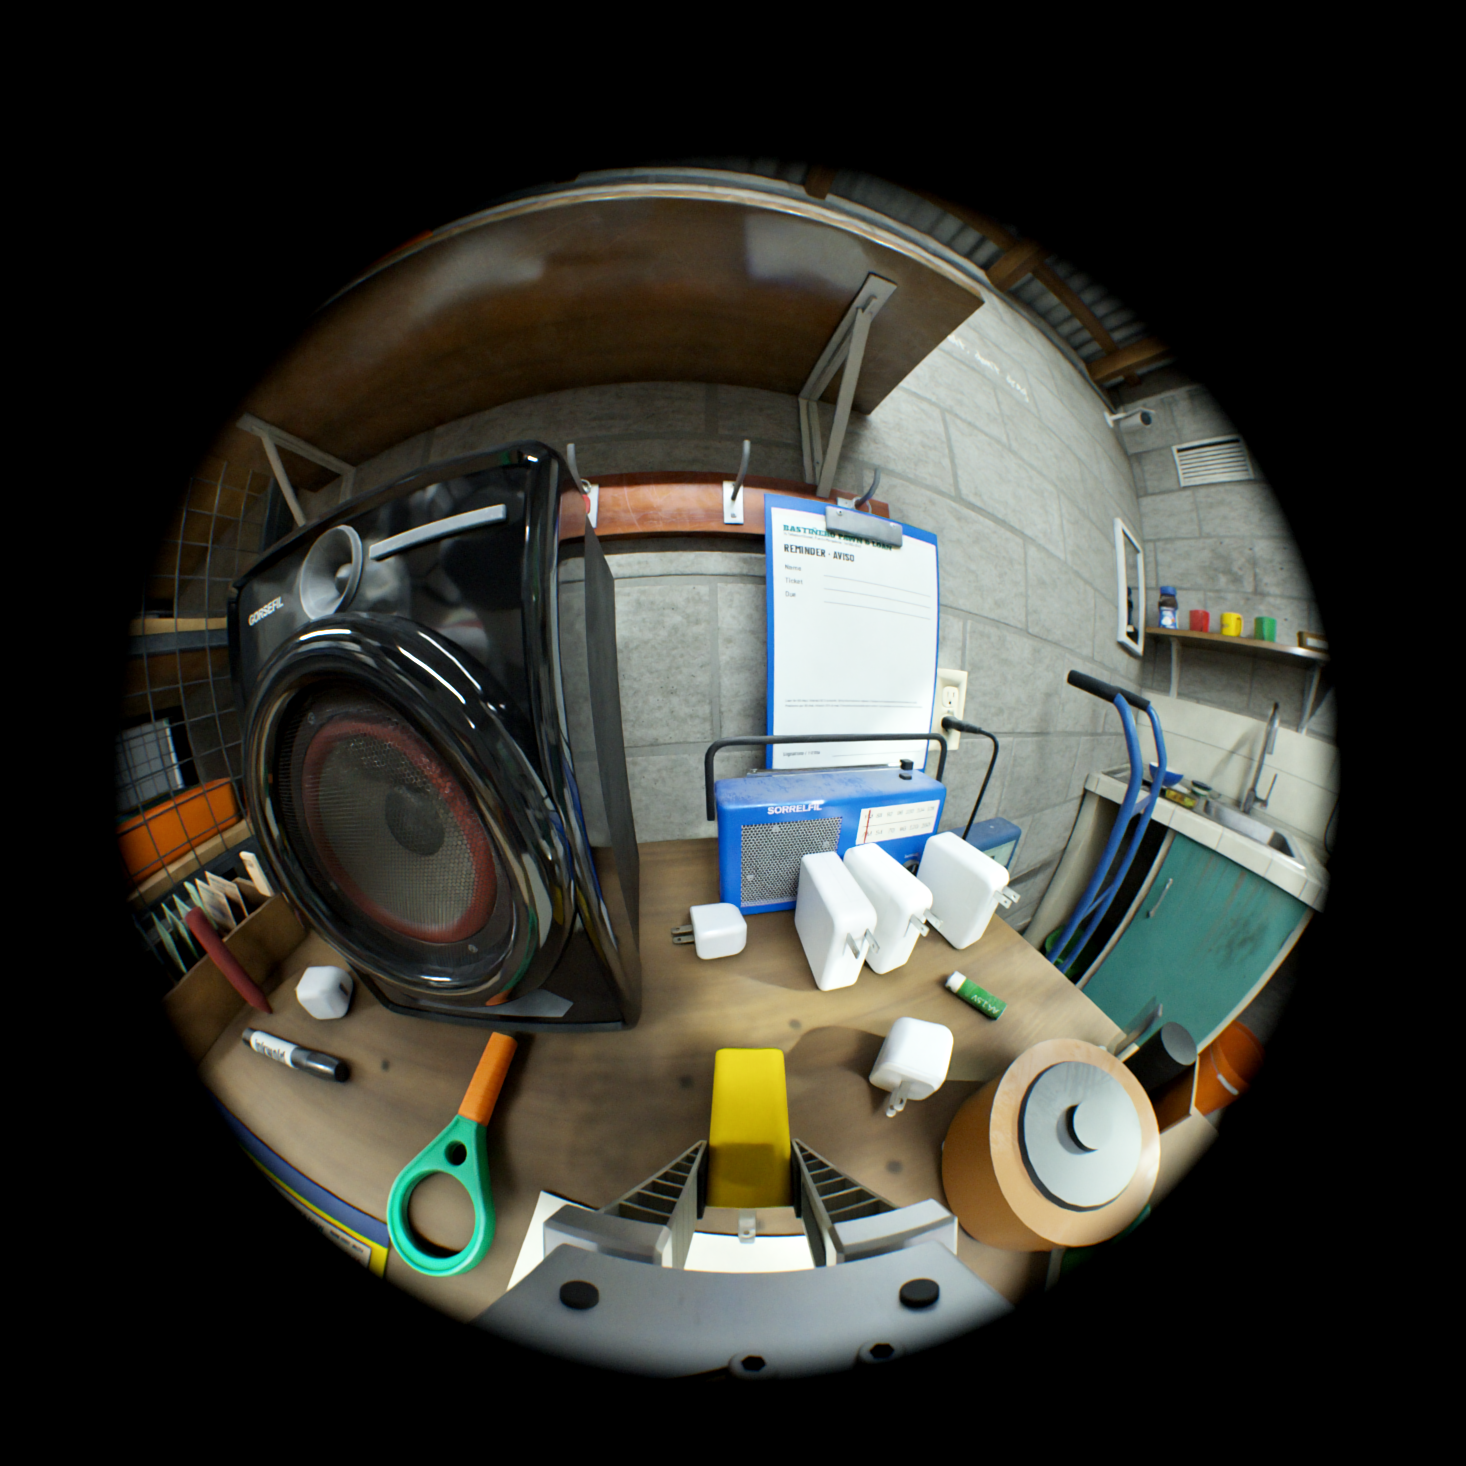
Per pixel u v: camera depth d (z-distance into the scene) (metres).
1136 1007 0.281
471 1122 0.071
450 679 0.072
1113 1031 0.076
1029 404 0.231
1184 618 0.323
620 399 0.219
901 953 0.184
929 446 0.280
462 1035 0.126
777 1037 0.157
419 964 0.104
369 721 0.076
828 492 0.278
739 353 0.173
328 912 0.078
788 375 0.204
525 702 0.093
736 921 0.223
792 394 0.241
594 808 0.137
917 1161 0.067
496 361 0.116
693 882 0.320
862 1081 0.120
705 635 0.339
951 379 0.225
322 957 0.124
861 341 0.122
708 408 0.241
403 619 0.070
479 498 0.065
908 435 0.273
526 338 0.102
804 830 0.250
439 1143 0.052
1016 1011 0.131
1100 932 0.701
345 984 0.106
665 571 0.308
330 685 0.058
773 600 0.282
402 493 0.053
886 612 0.300
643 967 0.213
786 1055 0.144
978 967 0.178
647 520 0.269
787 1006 0.180
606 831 0.160
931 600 0.302
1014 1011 0.132
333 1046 0.067
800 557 0.270
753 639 0.348
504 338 0.092
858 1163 0.075
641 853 0.372
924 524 0.324
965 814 0.499
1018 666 0.422
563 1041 0.144
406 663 0.064
